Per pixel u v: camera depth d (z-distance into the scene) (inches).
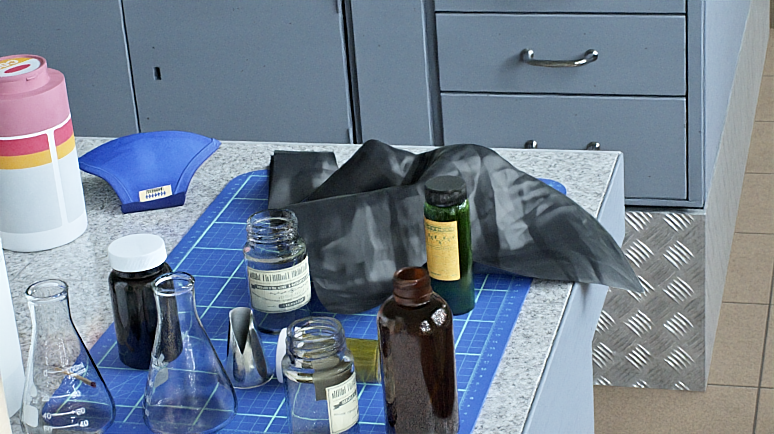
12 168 55.88
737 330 121.03
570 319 51.03
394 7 108.16
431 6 108.33
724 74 120.24
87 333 51.60
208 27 111.91
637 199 109.44
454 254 49.79
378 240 52.43
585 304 53.83
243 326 48.11
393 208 52.60
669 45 104.76
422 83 109.80
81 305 53.33
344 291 51.23
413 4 107.77
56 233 57.08
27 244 56.97
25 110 55.18
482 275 52.93
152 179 59.77
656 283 111.47
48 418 45.14
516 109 108.94
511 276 52.72
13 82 55.24
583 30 105.72
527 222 54.69
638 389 114.71
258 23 110.92
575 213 55.48
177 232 57.78
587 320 54.36
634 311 112.68
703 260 110.00
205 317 51.74
